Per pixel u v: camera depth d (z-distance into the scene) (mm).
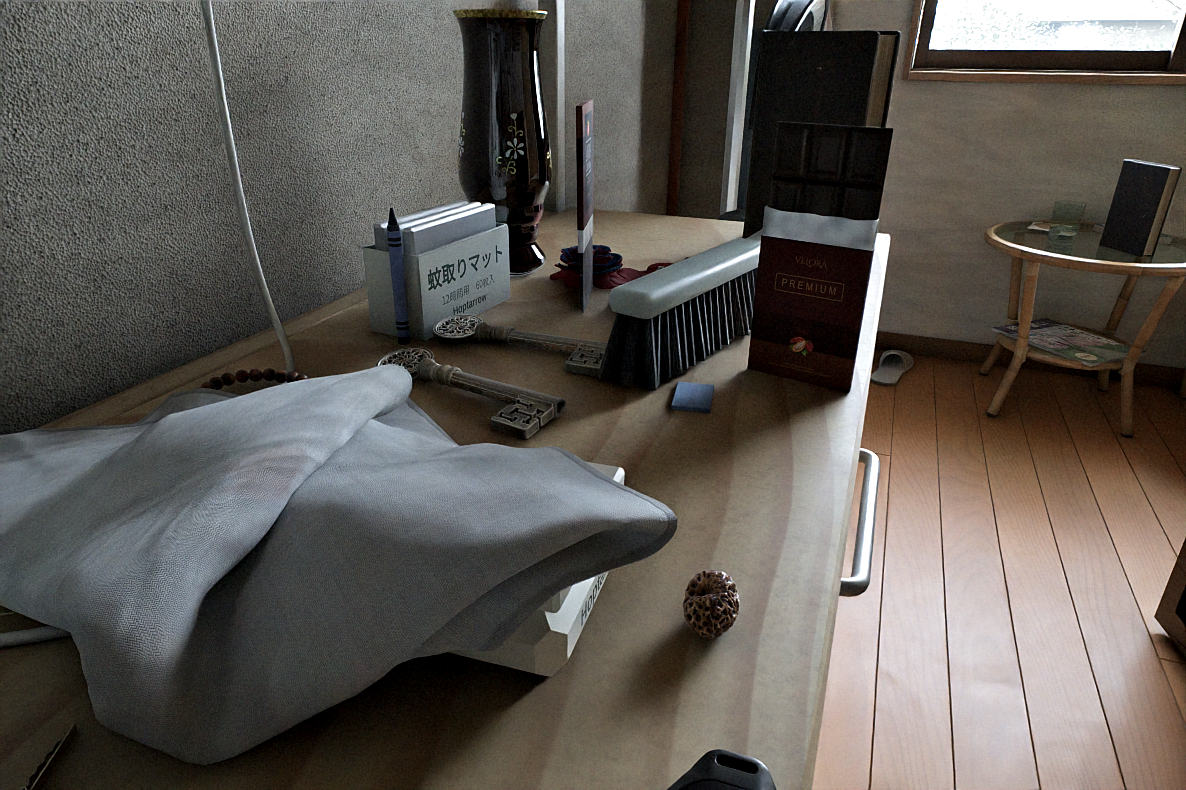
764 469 378
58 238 428
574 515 241
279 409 318
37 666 256
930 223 2295
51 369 436
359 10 625
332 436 305
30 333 422
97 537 266
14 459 374
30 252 415
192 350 524
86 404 459
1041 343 2024
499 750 227
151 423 406
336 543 239
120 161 454
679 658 261
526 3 884
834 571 306
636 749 228
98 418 422
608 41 1136
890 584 1404
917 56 2214
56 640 267
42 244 420
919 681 1191
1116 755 1075
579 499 252
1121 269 1736
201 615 247
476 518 244
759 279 469
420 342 533
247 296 562
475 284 578
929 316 2397
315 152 603
